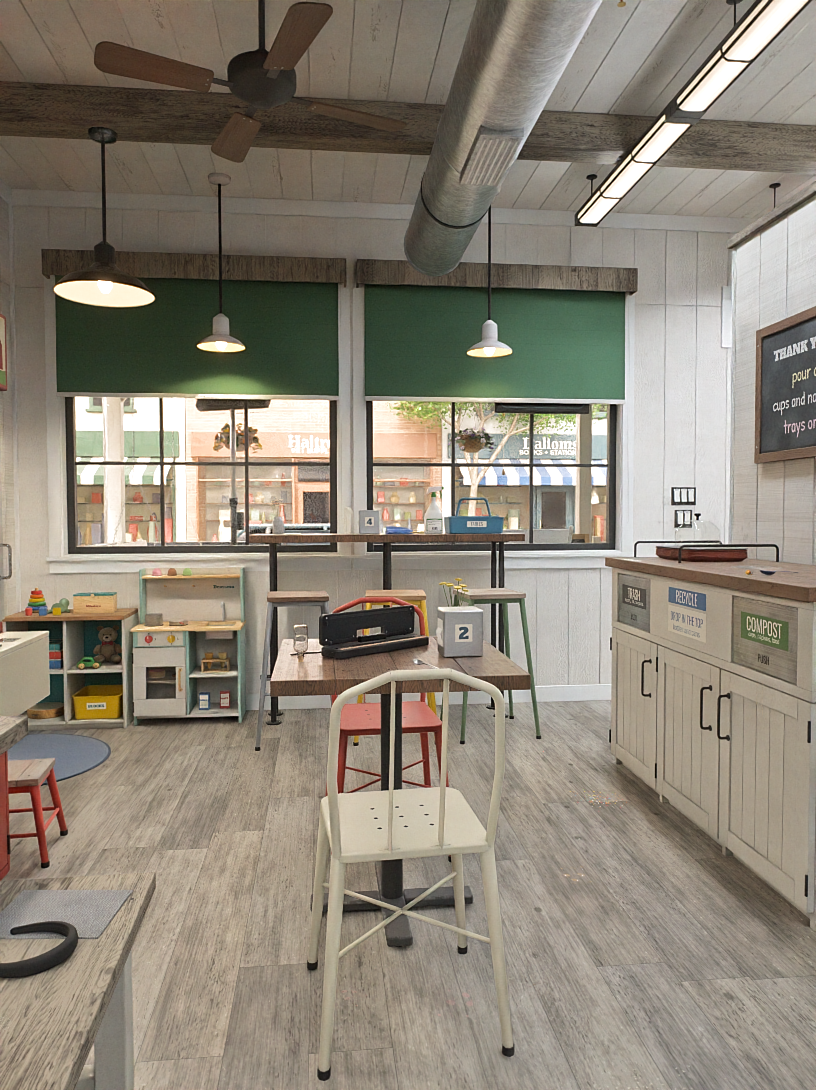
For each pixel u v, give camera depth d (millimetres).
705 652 2753
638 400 4891
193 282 4541
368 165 4157
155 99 3399
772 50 3128
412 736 4125
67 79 3325
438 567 4780
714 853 2692
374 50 3125
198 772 3555
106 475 7082
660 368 4899
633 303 4848
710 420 4947
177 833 2873
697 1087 1591
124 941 1302
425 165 4159
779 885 2314
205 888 2449
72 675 4341
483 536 4411
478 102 2522
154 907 2330
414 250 4021
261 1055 1690
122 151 3987
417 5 2848
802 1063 1659
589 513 7442
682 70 3270
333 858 1643
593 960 2048
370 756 3785
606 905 2336
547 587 4873
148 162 4113
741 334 3613
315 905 1987
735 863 2614
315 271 4538
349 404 4683
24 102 3341
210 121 3427
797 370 3163
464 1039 1740
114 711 4296
